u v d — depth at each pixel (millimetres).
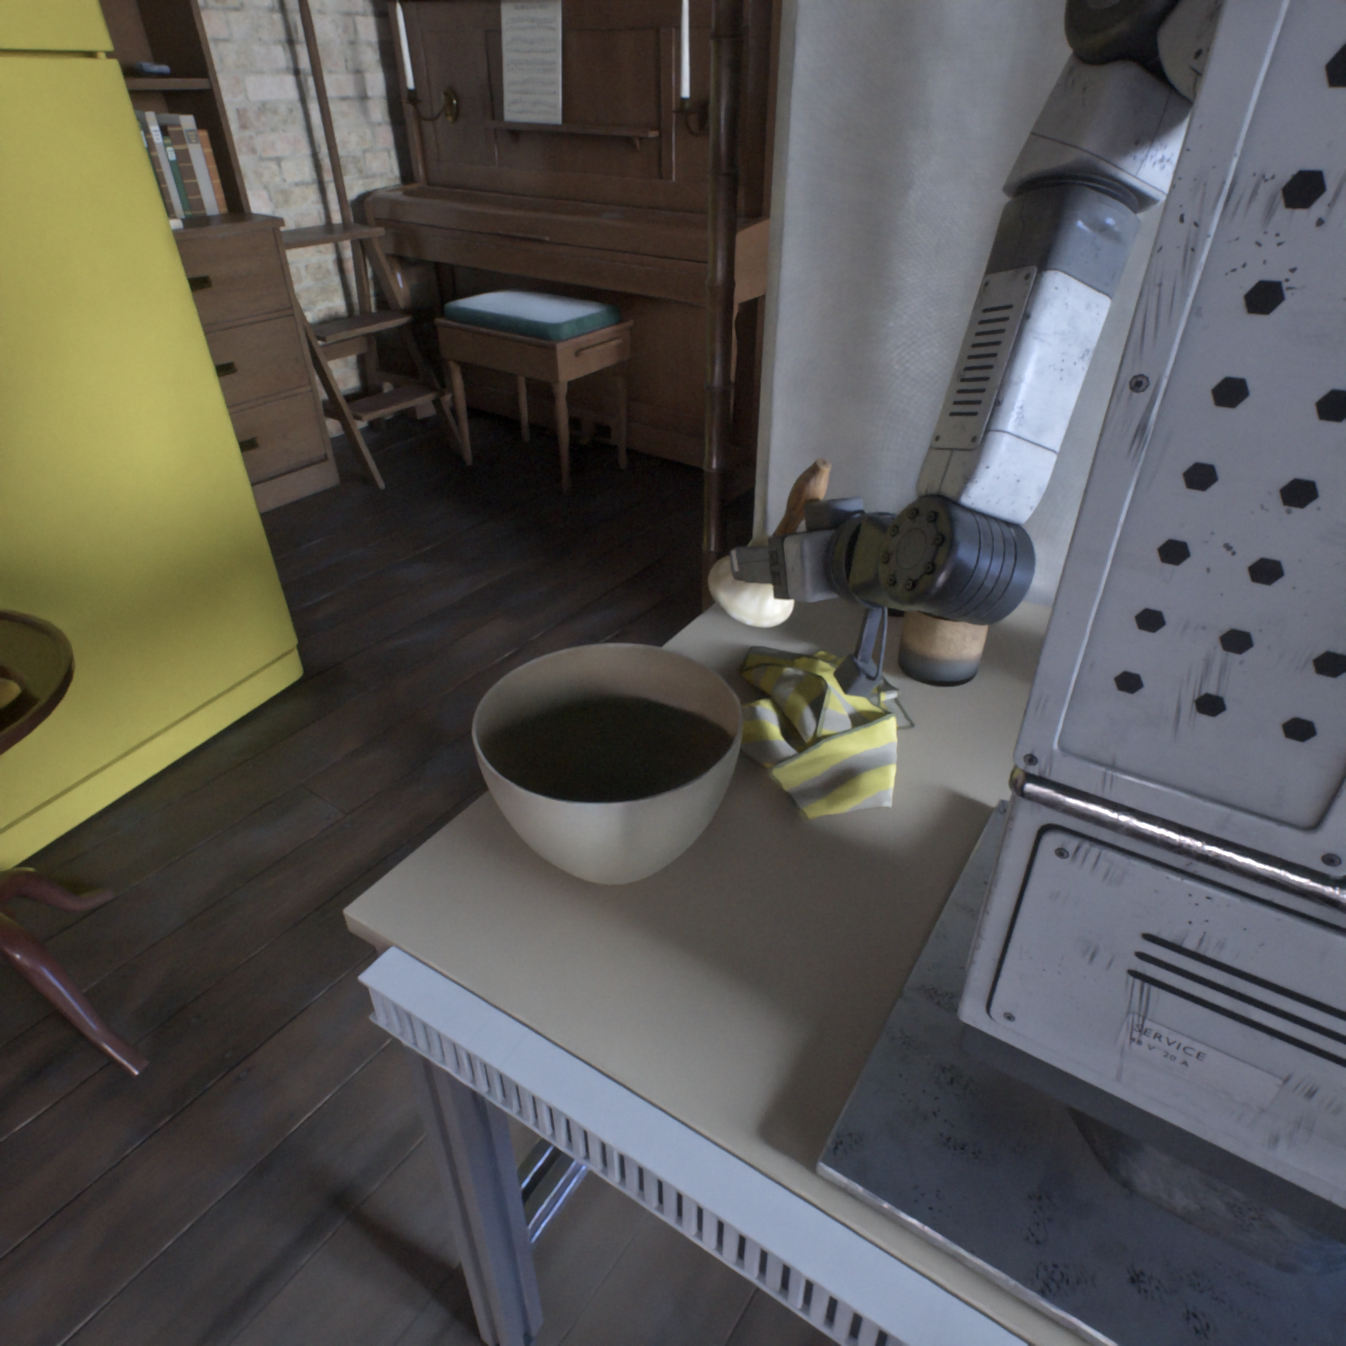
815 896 632
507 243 2851
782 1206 467
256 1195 1161
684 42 2334
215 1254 1107
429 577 2525
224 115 2550
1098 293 542
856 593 629
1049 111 539
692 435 3076
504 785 554
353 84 3092
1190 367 265
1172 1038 379
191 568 1783
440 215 2966
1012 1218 449
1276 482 267
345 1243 1114
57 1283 1087
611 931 608
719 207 1051
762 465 1175
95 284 1511
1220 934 345
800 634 920
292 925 1514
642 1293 1066
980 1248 438
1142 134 510
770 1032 545
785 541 676
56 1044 1341
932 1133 483
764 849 670
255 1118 1243
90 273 1501
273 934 1499
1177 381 268
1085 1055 411
